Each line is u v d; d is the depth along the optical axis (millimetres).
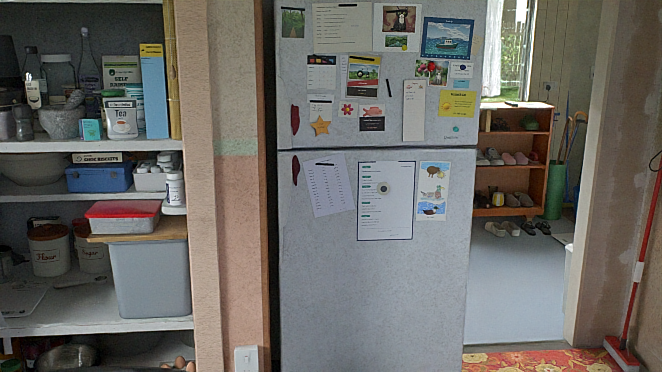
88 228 2448
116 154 2159
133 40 2454
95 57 2458
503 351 3245
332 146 2170
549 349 3268
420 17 2074
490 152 5129
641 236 3117
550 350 3243
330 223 2244
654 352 3033
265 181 1839
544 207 5276
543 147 5094
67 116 1883
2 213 2592
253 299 1938
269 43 2720
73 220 2560
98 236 1985
